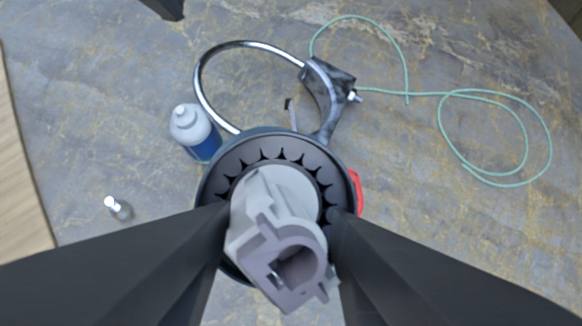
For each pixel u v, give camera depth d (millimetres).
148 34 502
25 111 452
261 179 96
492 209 457
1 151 418
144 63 486
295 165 118
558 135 504
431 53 527
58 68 476
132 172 438
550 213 462
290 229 76
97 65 481
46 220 402
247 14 523
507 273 431
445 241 440
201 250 76
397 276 58
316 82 456
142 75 480
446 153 477
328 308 406
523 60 543
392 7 549
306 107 482
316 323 400
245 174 116
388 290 61
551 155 491
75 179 429
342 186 116
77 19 505
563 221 460
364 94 494
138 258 54
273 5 532
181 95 475
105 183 431
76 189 426
